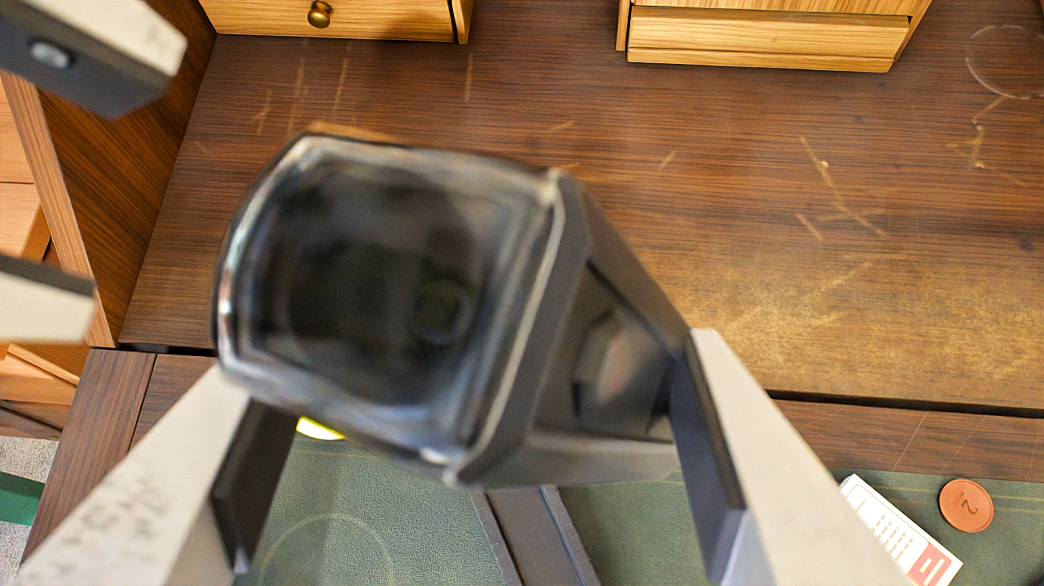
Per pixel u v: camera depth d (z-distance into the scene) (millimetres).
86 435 423
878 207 456
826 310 431
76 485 412
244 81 518
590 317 66
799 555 74
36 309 57
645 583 378
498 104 500
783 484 81
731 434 88
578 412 69
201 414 87
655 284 89
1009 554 375
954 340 421
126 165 442
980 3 516
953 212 453
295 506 401
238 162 491
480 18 531
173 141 490
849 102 488
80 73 64
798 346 424
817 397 421
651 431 102
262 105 509
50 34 58
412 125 496
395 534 393
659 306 87
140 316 450
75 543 71
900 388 411
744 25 470
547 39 520
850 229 451
